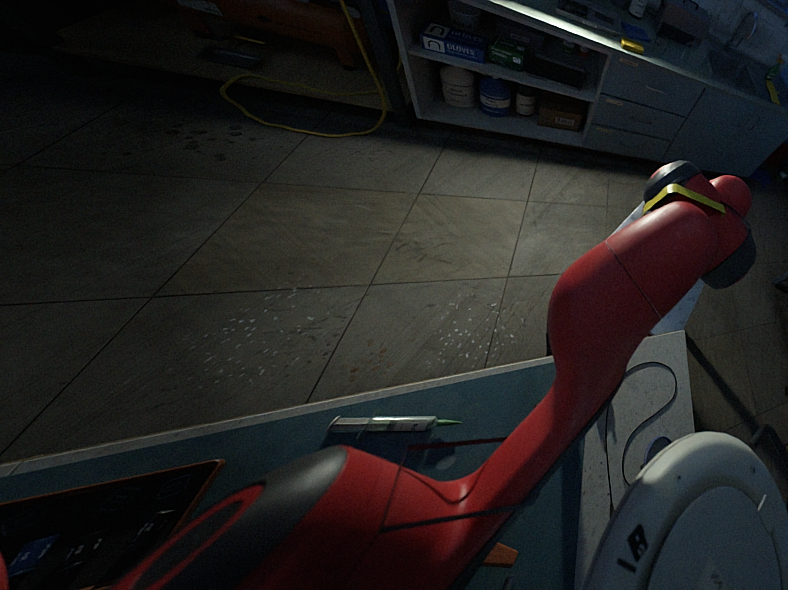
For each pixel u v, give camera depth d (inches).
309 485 6.98
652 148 74.23
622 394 24.60
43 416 24.90
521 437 10.33
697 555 9.06
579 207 62.79
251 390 30.59
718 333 62.67
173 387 28.53
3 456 23.35
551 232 56.54
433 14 49.38
